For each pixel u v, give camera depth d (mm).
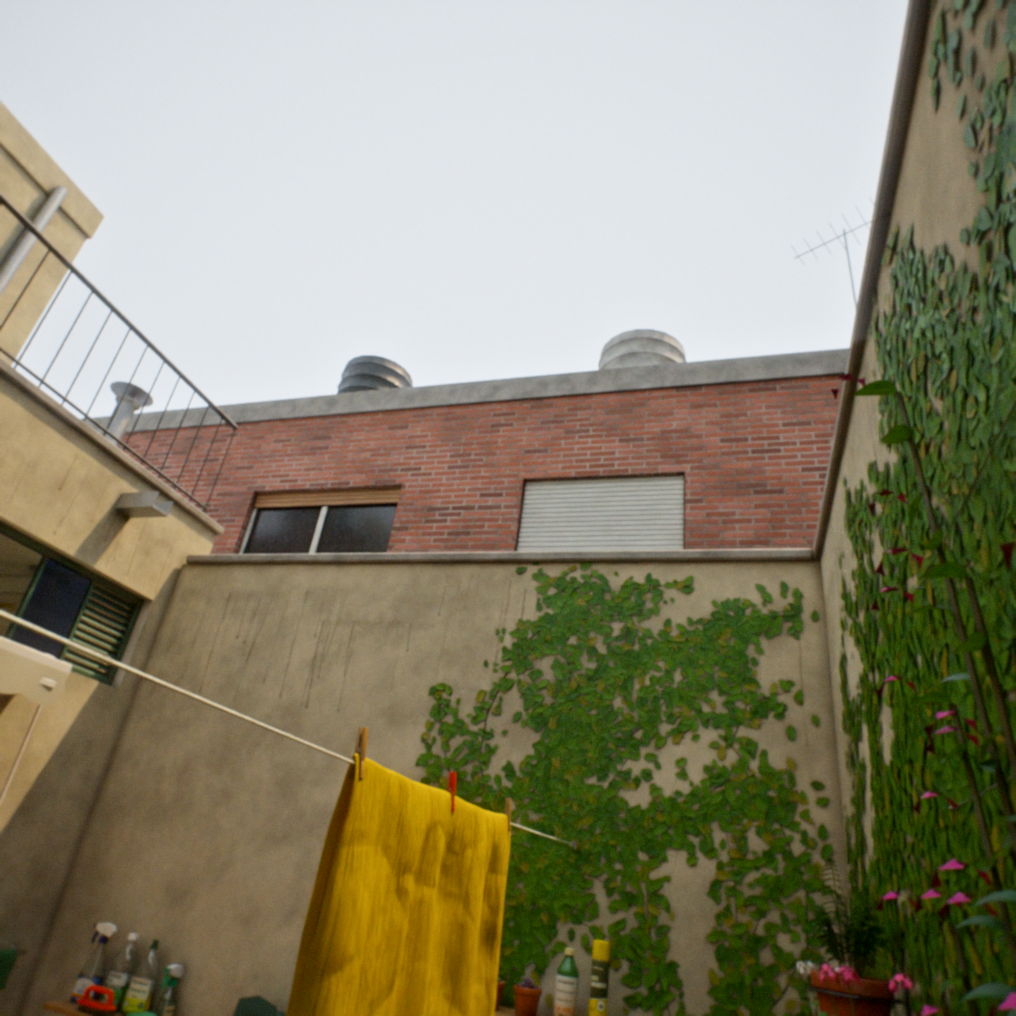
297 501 7454
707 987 2097
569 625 2797
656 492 6251
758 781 2330
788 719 2400
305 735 2902
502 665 2803
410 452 7247
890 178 1275
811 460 5902
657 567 2817
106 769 3096
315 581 3277
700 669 2566
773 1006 2028
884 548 1476
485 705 2736
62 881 2869
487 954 1536
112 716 3137
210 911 2651
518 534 6475
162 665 3296
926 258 1092
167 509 3221
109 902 2786
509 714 2695
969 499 935
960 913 999
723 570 2730
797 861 2185
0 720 2649
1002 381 803
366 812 1027
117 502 3200
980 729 908
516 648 2815
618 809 2411
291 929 2533
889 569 1429
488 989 1512
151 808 2941
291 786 2808
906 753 1320
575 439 6721
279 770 2857
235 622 3295
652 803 2393
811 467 5871
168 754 3047
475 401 7294
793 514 5714
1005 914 677
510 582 2977
